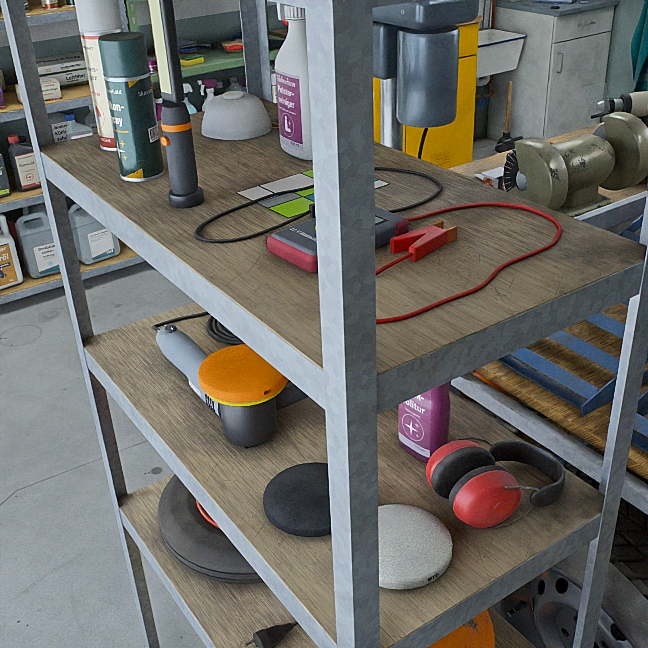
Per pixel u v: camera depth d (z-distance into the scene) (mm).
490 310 842
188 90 3740
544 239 985
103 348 1545
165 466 2672
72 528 2443
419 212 1072
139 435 2820
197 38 4055
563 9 4697
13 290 3586
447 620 998
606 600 1387
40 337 3424
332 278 688
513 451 1198
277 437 1291
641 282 942
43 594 2229
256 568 1107
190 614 1513
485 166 2370
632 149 1958
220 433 1306
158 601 2192
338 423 763
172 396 1400
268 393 1188
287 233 962
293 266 950
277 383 1195
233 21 4127
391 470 1212
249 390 1177
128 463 2693
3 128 3706
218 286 914
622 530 1401
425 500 1154
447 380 812
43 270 3662
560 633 1638
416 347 787
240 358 1242
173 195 1113
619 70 5062
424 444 1202
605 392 1341
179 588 1553
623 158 1988
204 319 1625
